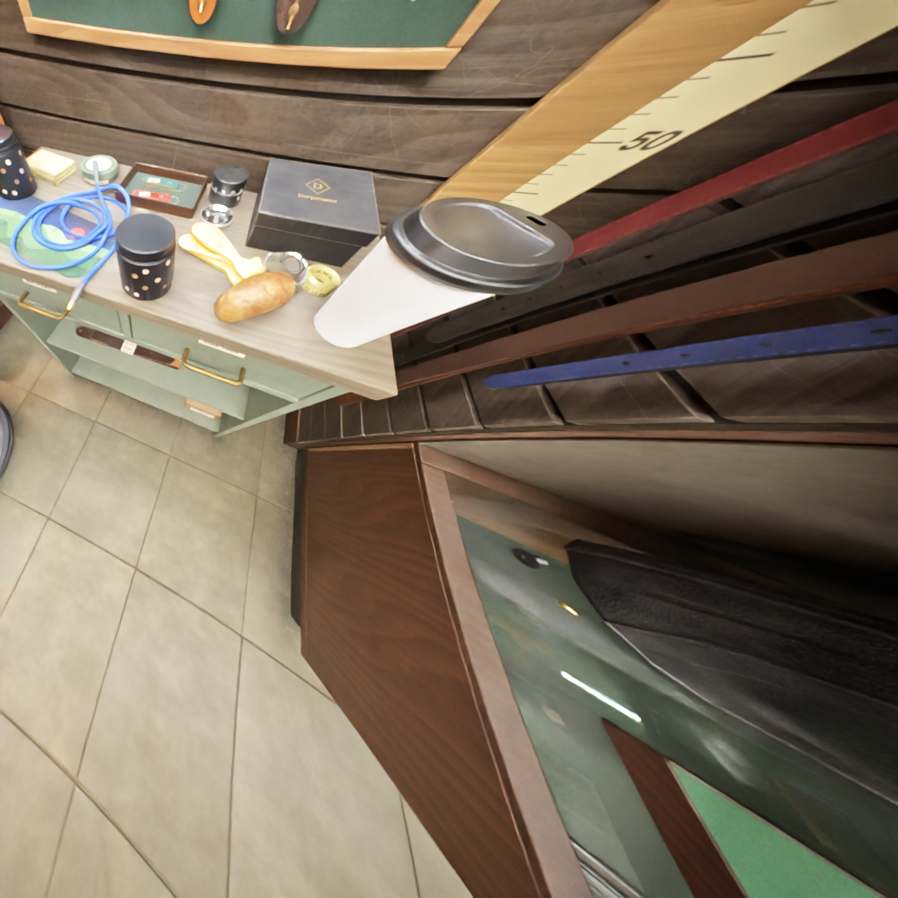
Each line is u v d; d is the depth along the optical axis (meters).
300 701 0.669
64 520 0.838
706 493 0.353
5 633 0.721
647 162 0.312
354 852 0.598
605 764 0.603
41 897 0.579
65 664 0.693
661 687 0.653
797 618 0.325
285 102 0.353
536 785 0.351
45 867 0.589
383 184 0.387
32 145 0.566
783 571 0.428
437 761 0.405
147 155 0.483
